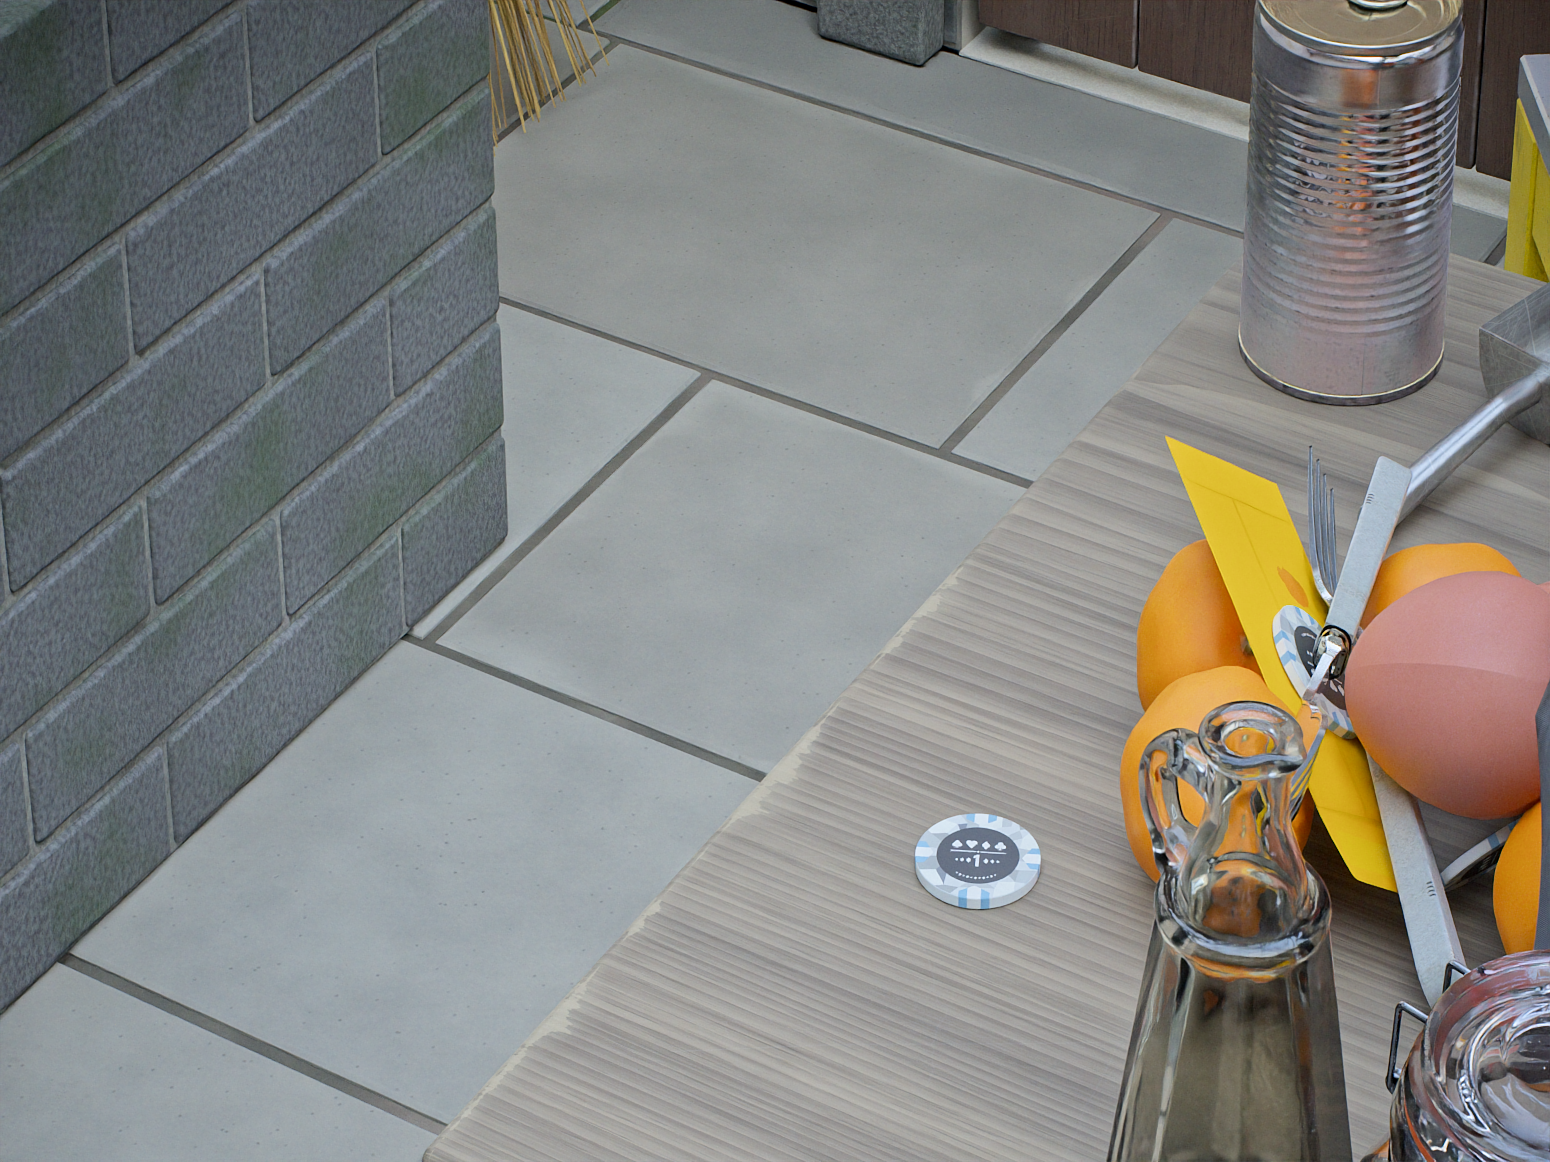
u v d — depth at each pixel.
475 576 2.898
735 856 1.325
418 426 2.794
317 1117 2.474
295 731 2.748
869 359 3.110
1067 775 1.356
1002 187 3.302
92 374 2.477
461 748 2.748
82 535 2.504
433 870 2.651
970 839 1.325
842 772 1.358
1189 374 1.540
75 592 2.509
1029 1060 1.250
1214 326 1.565
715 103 3.407
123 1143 2.457
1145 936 1.294
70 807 2.553
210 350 2.573
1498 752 1.245
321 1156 2.448
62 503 2.479
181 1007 2.557
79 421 2.477
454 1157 1.219
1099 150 3.346
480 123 2.778
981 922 1.300
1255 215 1.518
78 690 2.537
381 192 2.695
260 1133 2.464
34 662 2.490
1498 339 1.504
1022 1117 1.231
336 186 2.650
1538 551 1.452
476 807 2.701
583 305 3.170
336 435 2.713
